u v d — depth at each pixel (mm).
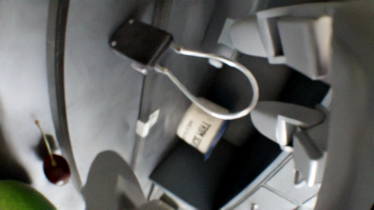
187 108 436
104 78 149
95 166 65
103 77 147
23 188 78
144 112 230
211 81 509
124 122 217
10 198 63
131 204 56
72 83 120
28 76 85
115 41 129
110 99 171
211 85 537
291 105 101
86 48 116
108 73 150
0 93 70
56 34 78
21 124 92
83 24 103
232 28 102
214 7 261
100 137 187
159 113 300
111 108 180
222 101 583
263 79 484
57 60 88
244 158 516
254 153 424
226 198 394
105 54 136
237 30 97
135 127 250
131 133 249
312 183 70
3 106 75
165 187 450
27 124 97
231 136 621
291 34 56
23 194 73
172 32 204
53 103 104
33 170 115
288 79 445
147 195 604
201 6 226
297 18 53
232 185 432
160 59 121
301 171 79
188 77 330
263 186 280
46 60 91
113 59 147
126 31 129
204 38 290
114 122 198
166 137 411
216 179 503
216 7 257
